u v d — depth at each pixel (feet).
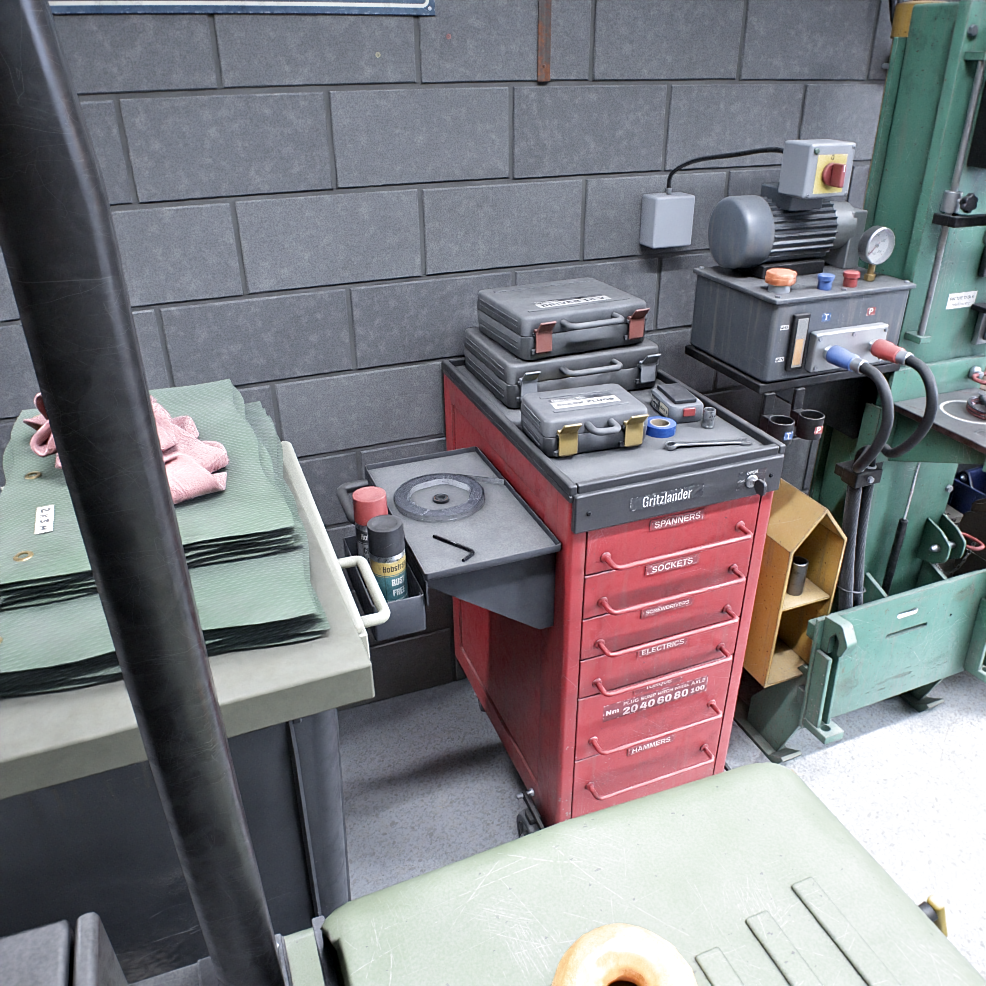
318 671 2.814
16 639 2.738
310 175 5.457
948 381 5.951
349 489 5.558
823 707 6.246
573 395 5.113
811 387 5.809
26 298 1.232
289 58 5.100
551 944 2.022
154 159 5.072
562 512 4.645
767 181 6.783
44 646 2.710
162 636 1.567
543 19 5.542
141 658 1.571
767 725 7.129
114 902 3.720
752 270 5.505
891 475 6.262
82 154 1.183
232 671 2.814
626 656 5.243
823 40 6.395
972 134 5.097
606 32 5.749
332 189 5.566
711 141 6.430
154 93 4.926
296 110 5.247
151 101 4.925
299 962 3.222
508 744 6.548
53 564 2.917
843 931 2.038
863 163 7.078
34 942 1.062
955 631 6.775
